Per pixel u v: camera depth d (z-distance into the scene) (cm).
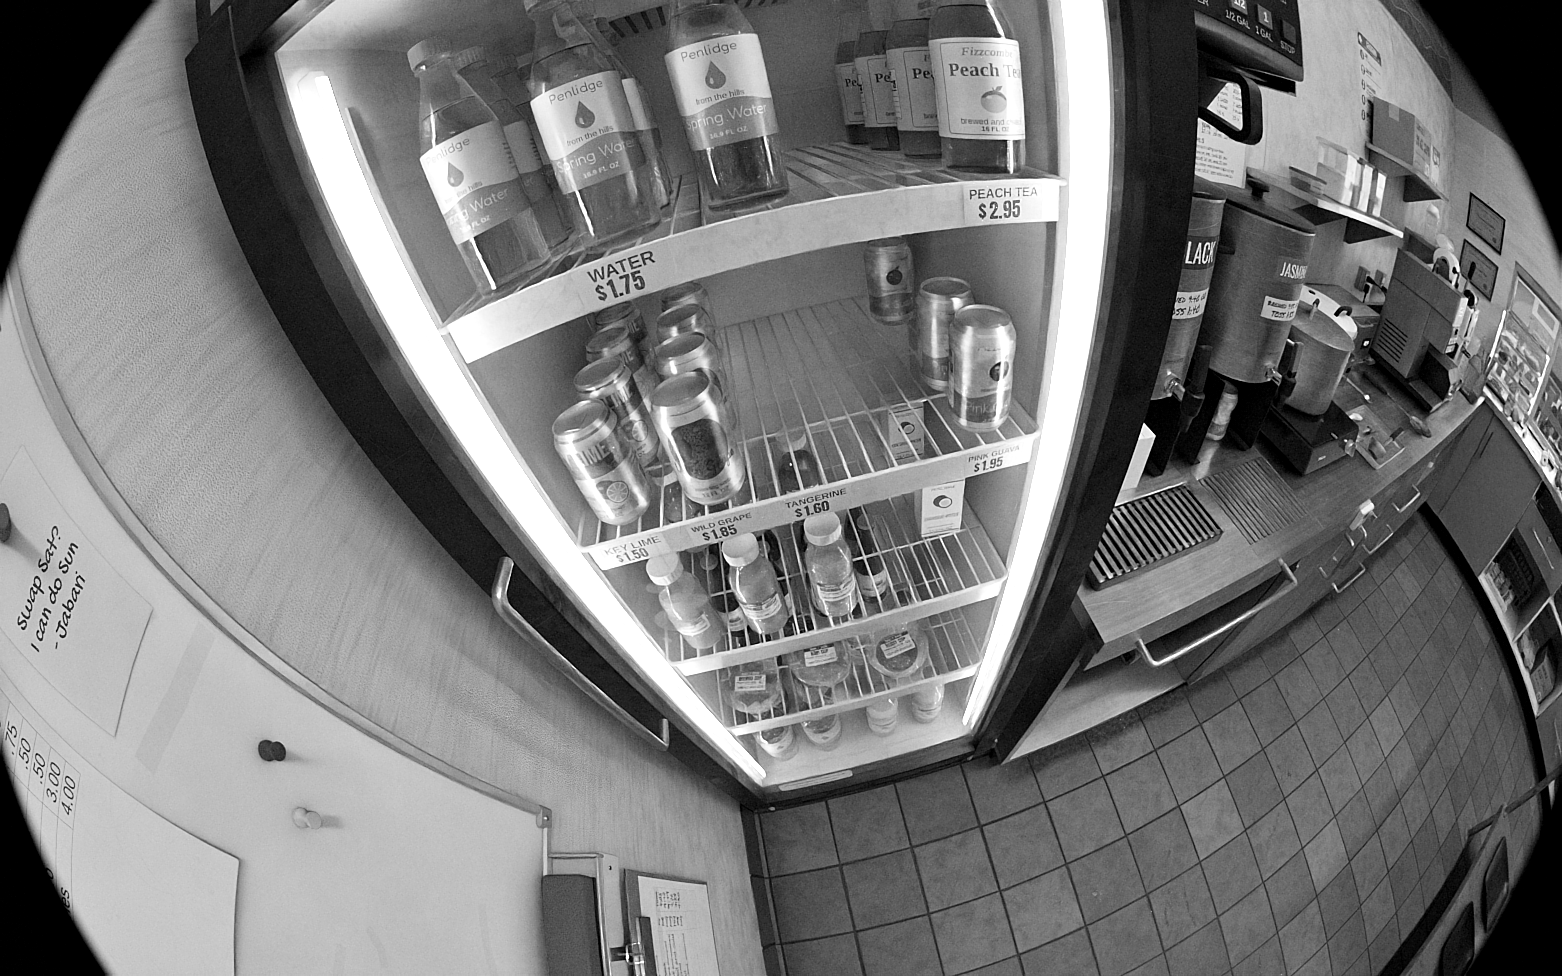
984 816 118.7
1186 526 64.8
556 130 23.5
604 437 42.2
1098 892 93.7
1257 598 82.0
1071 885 97.8
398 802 25.0
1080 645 66.7
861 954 98.8
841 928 105.0
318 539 25.7
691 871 75.3
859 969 95.8
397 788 25.5
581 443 41.3
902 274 61.3
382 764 25.0
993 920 97.5
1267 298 48.5
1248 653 123.5
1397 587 106.6
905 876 112.1
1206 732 112.8
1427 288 47.6
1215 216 36.9
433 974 18.9
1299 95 46.2
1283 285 45.5
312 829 16.6
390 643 31.2
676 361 46.9
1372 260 81.0
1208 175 71.1
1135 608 61.3
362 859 19.3
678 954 52.2
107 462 7.7
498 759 40.2
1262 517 64.4
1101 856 100.5
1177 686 126.3
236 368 18.3
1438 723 60.4
